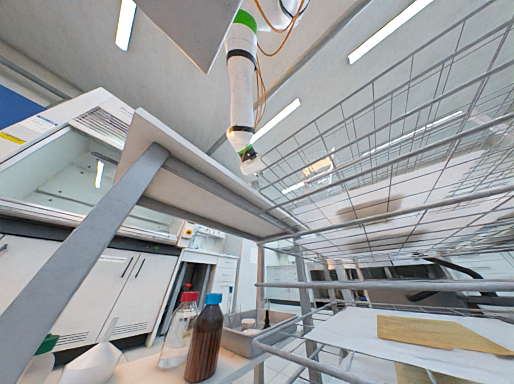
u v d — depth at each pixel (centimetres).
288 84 181.3
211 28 14.4
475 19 131.8
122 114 144.6
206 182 42.9
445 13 129.4
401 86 24.2
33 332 14.2
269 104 202.3
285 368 82.0
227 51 45.1
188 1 12.9
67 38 141.9
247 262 243.0
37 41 142.7
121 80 175.1
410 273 244.5
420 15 131.0
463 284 11.3
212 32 14.6
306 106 204.7
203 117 217.9
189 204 60.4
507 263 154.9
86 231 19.7
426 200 29.6
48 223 88.0
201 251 181.4
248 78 48.5
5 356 12.7
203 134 243.5
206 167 40.7
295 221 79.0
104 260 105.4
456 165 20.0
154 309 118.6
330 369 14.1
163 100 196.2
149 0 12.8
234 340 42.7
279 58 159.4
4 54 138.8
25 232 82.1
